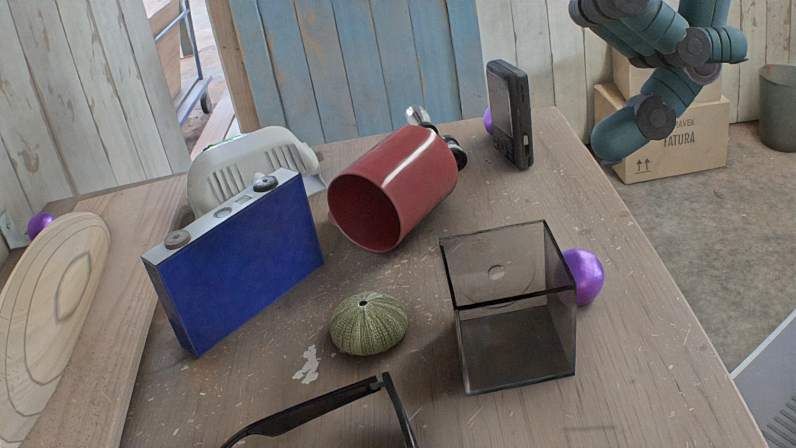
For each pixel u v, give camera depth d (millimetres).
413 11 2068
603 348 432
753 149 2287
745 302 1605
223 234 487
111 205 735
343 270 567
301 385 455
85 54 1005
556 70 2351
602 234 545
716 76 398
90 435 415
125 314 537
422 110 725
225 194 636
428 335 478
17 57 785
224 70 2241
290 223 537
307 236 555
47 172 848
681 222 1977
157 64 1349
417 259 562
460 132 766
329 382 453
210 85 4154
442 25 2089
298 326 512
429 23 2088
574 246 538
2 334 455
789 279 1636
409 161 561
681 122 2109
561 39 2286
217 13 2126
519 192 628
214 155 657
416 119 710
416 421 409
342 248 597
